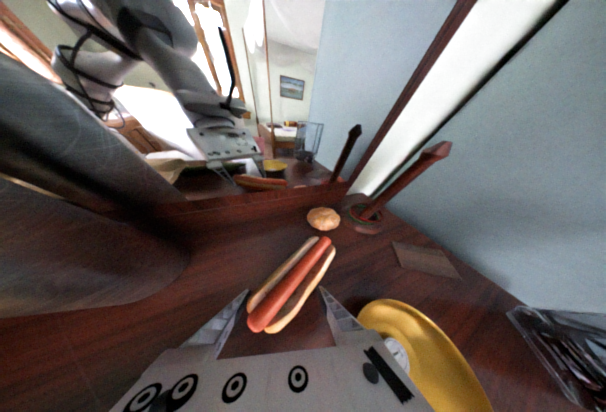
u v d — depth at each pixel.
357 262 0.179
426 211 0.292
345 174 0.203
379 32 0.081
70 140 0.071
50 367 0.088
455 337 0.126
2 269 0.052
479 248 0.233
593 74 0.129
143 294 0.115
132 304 0.118
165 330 0.107
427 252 0.205
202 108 0.080
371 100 0.116
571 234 0.159
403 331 0.122
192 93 0.073
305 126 0.114
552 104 0.149
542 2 0.137
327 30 0.072
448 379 0.097
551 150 0.156
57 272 0.065
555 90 0.145
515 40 0.162
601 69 0.125
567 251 0.164
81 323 0.105
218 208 0.165
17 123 0.061
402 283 0.163
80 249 0.070
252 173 0.135
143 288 0.110
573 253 0.161
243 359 0.053
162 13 0.052
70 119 0.065
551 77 0.145
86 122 0.068
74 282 0.072
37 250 0.058
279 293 0.112
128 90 0.065
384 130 0.156
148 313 0.114
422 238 0.233
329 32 0.073
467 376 0.094
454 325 0.134
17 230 0.054
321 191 0.223
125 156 0.085
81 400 0.080
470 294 0.162
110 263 0.083
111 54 0.055
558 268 0.173
